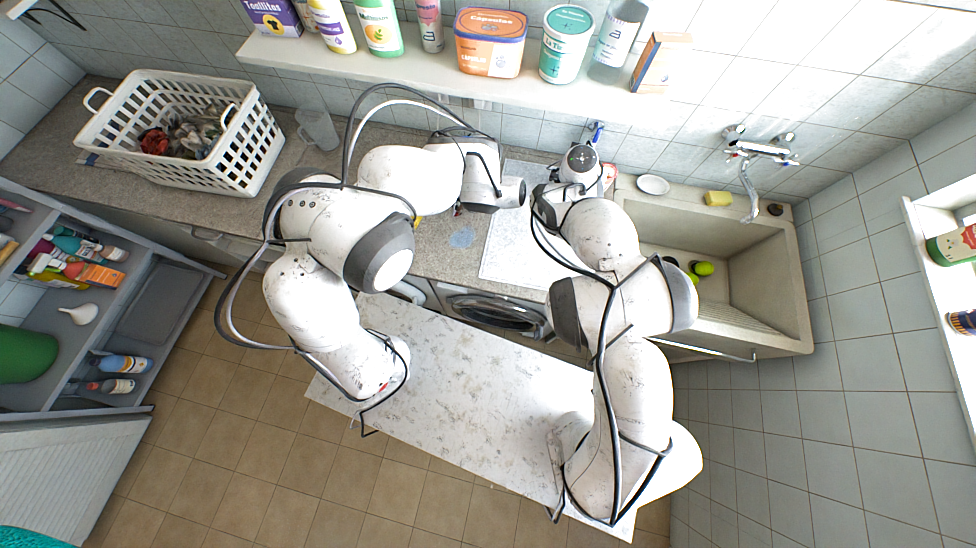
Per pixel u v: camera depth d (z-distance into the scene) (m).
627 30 0.660
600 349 0.421
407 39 0.861
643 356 0.408
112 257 1.465
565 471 0.555
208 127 1.132
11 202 1.128
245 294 1.967
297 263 0.405
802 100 0.837
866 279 0.898
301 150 1.253
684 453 0.524
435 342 0.975
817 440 0.936
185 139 1.080
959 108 0.762
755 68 0.795
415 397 0.916
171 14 1.048
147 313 1.802
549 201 0.693
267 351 1.833
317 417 1.698
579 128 1.099
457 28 0.717
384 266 0.379
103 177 1.216
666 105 0.758
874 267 0.884
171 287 1.860
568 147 1.191
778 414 1.079
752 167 1.076
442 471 1.597
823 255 1.041
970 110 0.745
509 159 1.221
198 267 1.809
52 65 1.338
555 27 0.683
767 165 1.054
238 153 1.048
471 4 0.815
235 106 0.991
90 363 1.455
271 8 0.804
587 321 0.447
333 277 0.429
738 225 1.185
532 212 0.751
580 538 1.487
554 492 0.824
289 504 1.550
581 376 0.932
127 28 1.146
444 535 1.497
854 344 0.894
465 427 0.885
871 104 0.804
